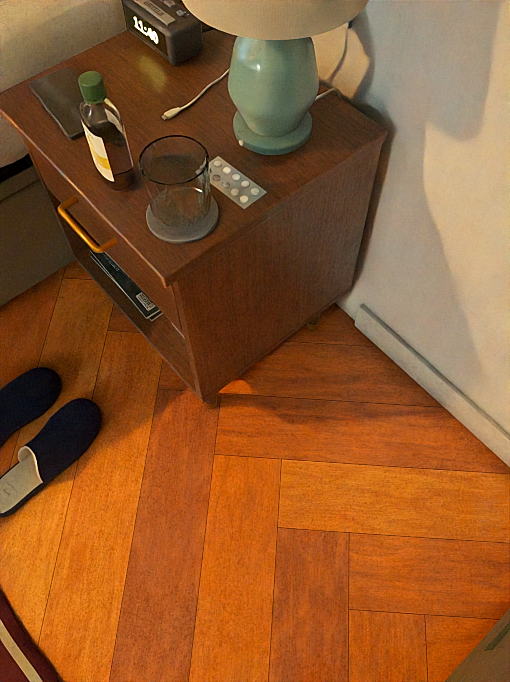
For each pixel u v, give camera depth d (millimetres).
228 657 1027
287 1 605
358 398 1265
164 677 1013
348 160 854
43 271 1341
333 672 1015
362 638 1041
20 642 1031
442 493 1165
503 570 1094
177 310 867
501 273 908
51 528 1136
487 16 680
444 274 1016
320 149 854
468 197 870
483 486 1171
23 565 1103
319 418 1244
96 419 1218
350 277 1179
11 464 1198
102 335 1344
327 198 898
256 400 1264
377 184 1015
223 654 1030
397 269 1114
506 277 905
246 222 789
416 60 797
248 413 1250
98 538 1127
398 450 1209
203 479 1182
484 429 1177
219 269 827
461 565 1099
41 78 921
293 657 1027
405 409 1252
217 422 1241
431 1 725
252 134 840
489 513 1146
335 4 624
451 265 988
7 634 1037
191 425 1238
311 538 1125
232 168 836
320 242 983
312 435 1226
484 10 678
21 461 1181
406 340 1236
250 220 791
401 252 1074
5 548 1118
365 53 861
